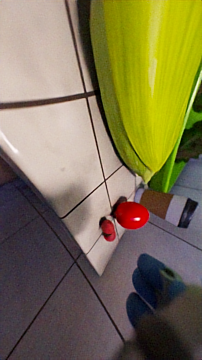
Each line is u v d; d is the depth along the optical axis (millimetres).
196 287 51
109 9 68
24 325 227
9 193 619
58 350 199
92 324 205
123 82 84
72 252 291
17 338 220
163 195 238
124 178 206
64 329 210
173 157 242
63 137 94
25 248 335
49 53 77
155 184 325
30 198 537
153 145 122
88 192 138
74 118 97
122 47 74
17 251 335
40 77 75
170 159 248
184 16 73
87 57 95
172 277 73
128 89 86
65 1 79
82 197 132
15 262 312
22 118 73
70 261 277
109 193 179
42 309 233
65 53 83
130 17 67
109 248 240
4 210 505
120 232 268
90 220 159
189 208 206
